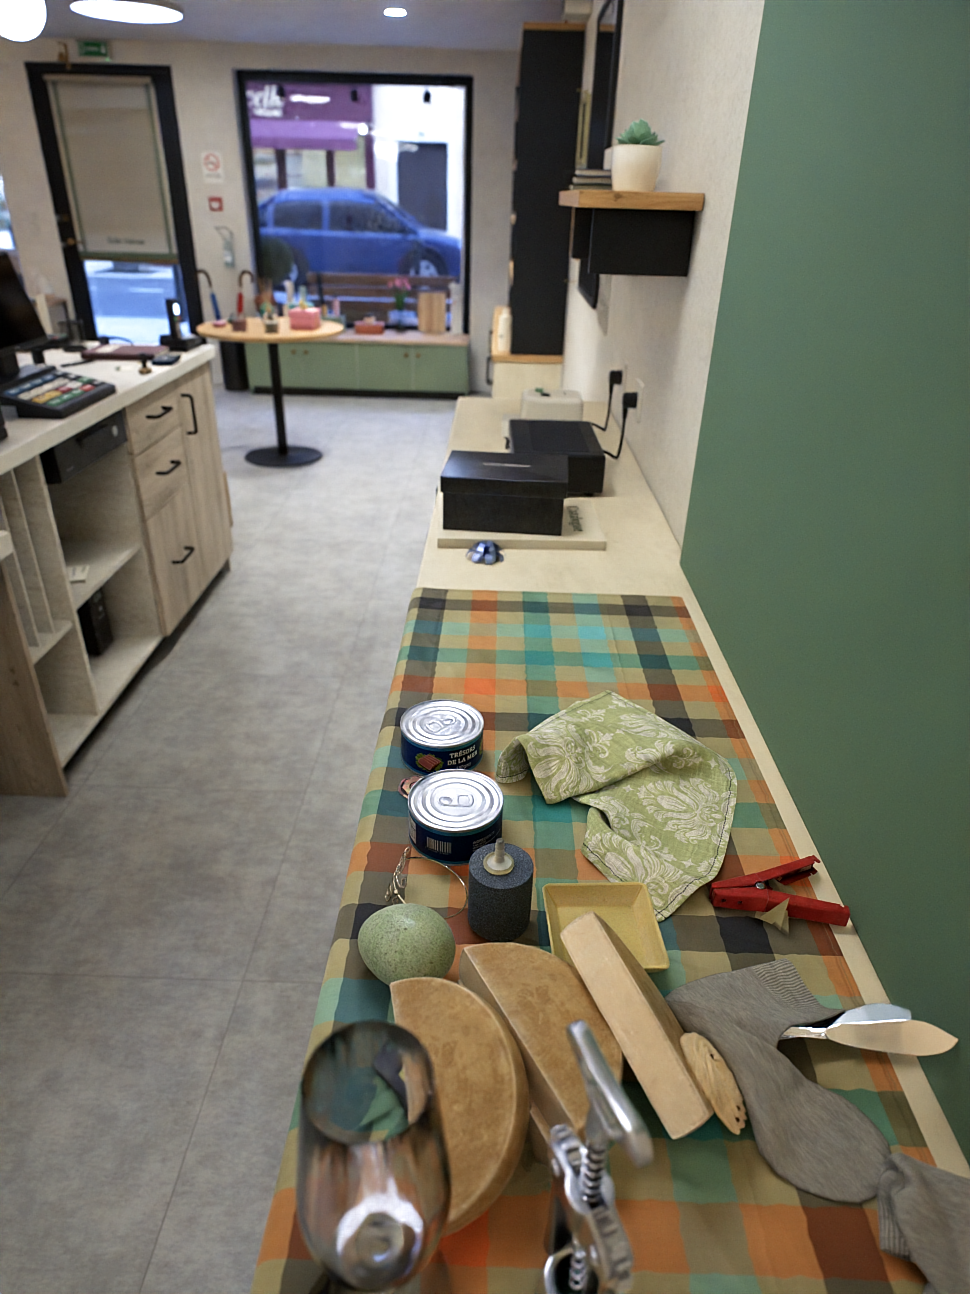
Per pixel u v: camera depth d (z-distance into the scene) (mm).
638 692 969
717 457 1104
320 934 1773
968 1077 499
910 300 599
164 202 6113
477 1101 469
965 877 508
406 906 593
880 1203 471
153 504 2597
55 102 5827
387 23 4863
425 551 1338
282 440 4879
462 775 760
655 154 1333
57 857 1956
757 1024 555
